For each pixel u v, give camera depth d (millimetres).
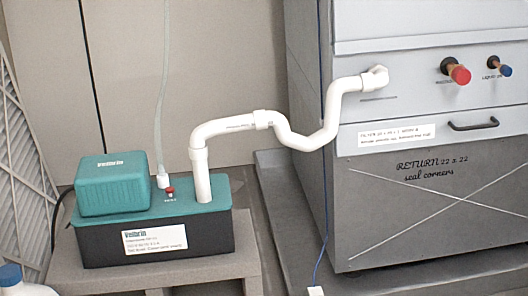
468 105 1162
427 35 1082
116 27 1664
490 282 1233
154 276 1089
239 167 1865
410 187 1231
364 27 1067
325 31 1113
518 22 1099
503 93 1162
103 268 1108
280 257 1333
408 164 1209
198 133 1055
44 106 1724
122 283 1087
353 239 1263
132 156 1116
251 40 1730
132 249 1098
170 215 1077
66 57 1678
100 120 1609
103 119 1764
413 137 1171
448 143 1187
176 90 1759
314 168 1410
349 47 1073
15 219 1318
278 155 1832
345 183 1208
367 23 1065
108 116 1762
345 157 1185
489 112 1172
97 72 1707
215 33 1708
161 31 1686
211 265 1101
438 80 1133
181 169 1858
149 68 1723
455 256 1376
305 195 1680
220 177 1188
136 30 1675
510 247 1386
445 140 1183
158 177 1154
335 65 1096
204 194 1101
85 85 1717
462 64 1080
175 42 1703
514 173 1253
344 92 1064
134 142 1804
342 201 1223
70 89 1715
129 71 1719
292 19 1477
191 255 1119
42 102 1719
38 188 1547
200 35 1705
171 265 1108
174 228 1092
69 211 1685
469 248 1315
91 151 1798
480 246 1317
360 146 1163
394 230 1268
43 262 1418
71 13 1632
